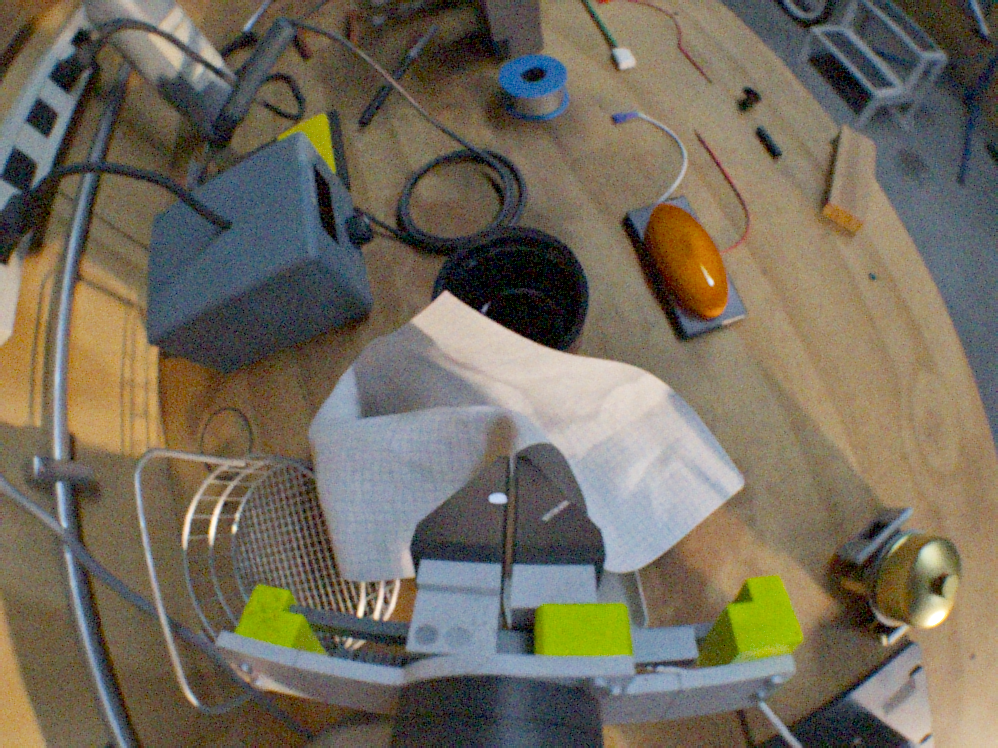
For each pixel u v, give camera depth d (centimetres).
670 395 23.8
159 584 27.2
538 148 33.9
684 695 9.5
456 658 9.3
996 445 89.2
